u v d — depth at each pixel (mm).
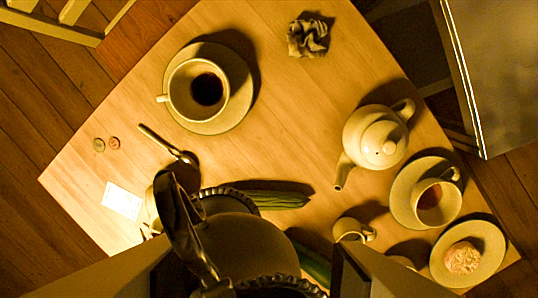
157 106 491
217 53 448
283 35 450
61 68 1246
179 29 458
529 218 1267
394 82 455
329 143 486
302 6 437
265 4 440
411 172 475
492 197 1255
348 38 444
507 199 1252
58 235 1471
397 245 524
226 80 405
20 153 1367
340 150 488
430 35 882
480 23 411
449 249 505
